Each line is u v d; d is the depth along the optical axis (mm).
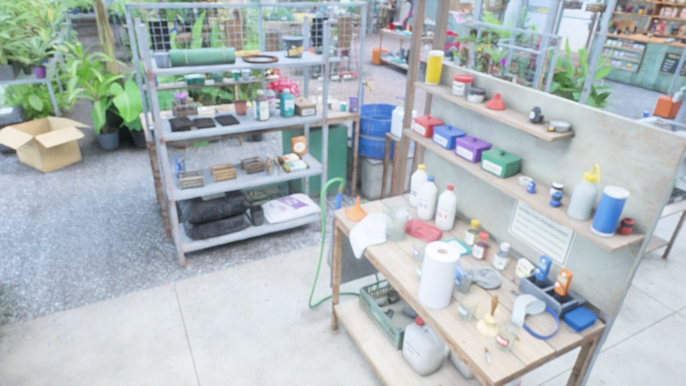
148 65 2550
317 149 4000
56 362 2433
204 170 3374
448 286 1651
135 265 3228
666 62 8292
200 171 3195
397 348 2296
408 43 12985
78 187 4275
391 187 4028
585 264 1682
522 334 1590
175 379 2361
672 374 2502
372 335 2400
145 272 3160
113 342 2572
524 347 1536
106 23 5020
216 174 3156
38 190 4196
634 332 2786
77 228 3637
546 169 1761
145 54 2518
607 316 1658
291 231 3699
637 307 2997
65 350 2509
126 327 2680
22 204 3953
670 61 8230
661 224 4010
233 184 3178
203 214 3172
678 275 3333
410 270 1902
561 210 1591
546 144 1739
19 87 5564
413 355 2170
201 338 2622
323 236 2482
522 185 1765
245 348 2566
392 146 4080
